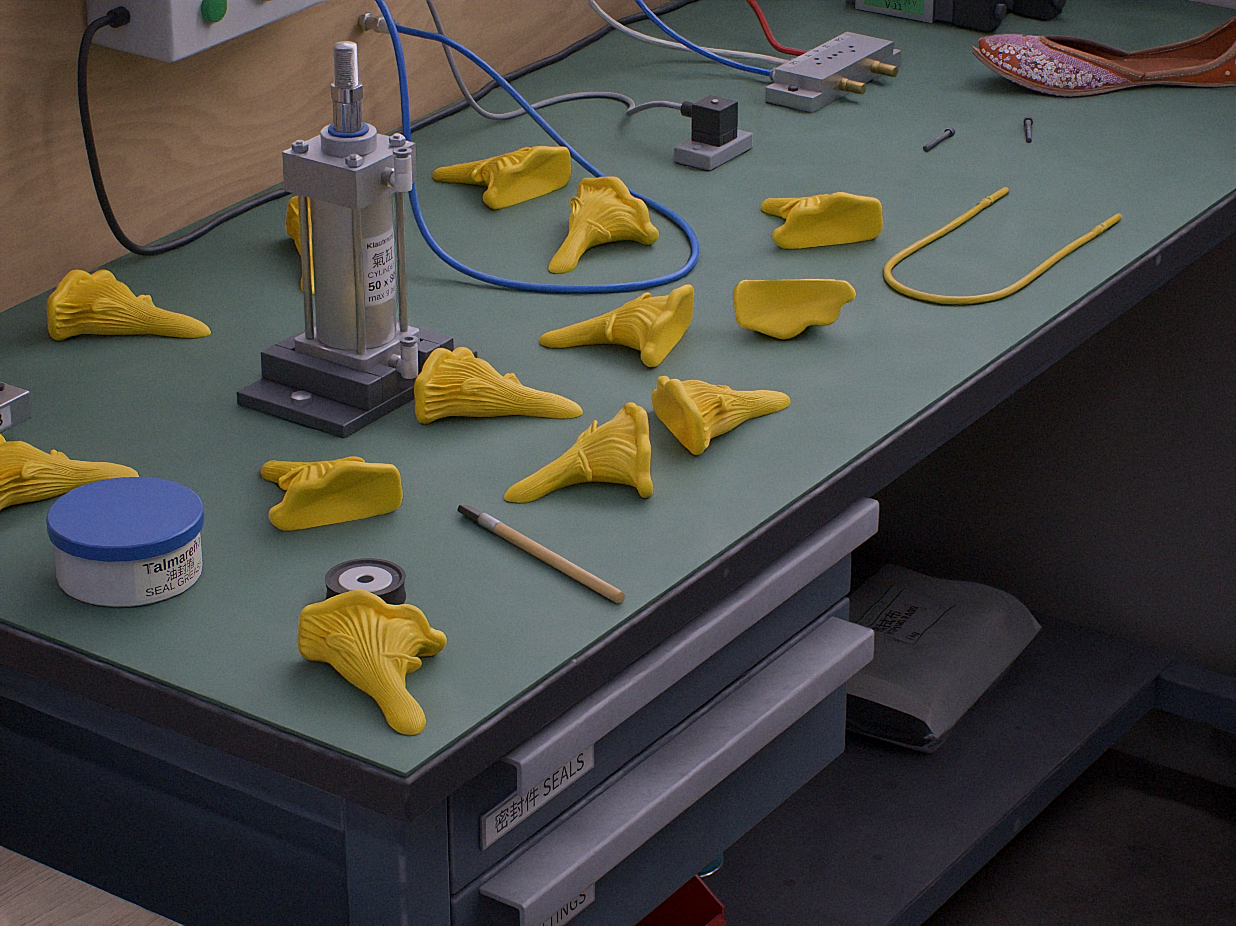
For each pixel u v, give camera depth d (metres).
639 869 2.086
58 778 2.083
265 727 1.829
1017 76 2.762
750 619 2.053
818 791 3.017
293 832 1.965
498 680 1.869
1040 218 2.511
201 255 2.449
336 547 2.019
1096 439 3.283
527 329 2.322
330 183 2.139
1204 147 2.651
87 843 2.091
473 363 2.191
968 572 3.443
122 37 2.350
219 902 2.034
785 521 2.067
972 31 2.919
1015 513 3.378
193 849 2.029
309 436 2.163
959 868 2.928
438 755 1.801
